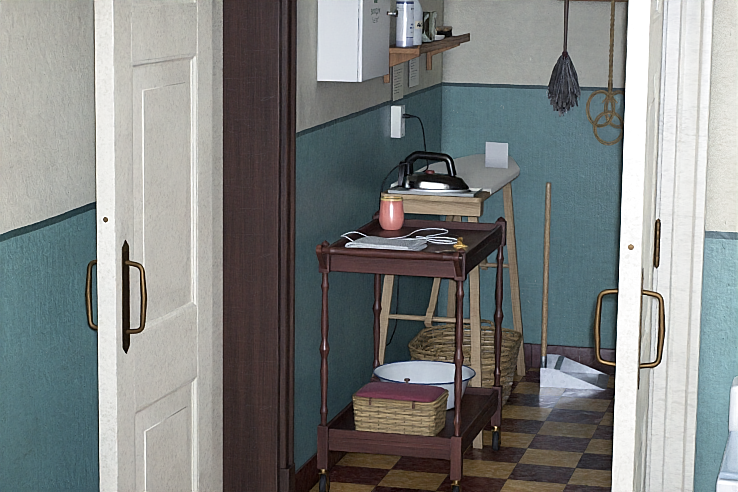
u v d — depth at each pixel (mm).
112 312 3730
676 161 3909
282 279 5651
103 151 3683
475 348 6598
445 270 5785
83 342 4203
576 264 7730
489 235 6184
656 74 3810
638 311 3477
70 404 4150
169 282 3983
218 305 4407
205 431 4223
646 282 3739
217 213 4365
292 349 5727
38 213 3932
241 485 5756
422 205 6619
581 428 6880
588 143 7641
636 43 3401
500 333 6472
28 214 3884
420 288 7550
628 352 3492
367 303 6715
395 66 6906
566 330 7783
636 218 3450
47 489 4052
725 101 3885
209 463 4259
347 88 6293
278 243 5610
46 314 3999
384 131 6826
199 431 4189
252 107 5561
